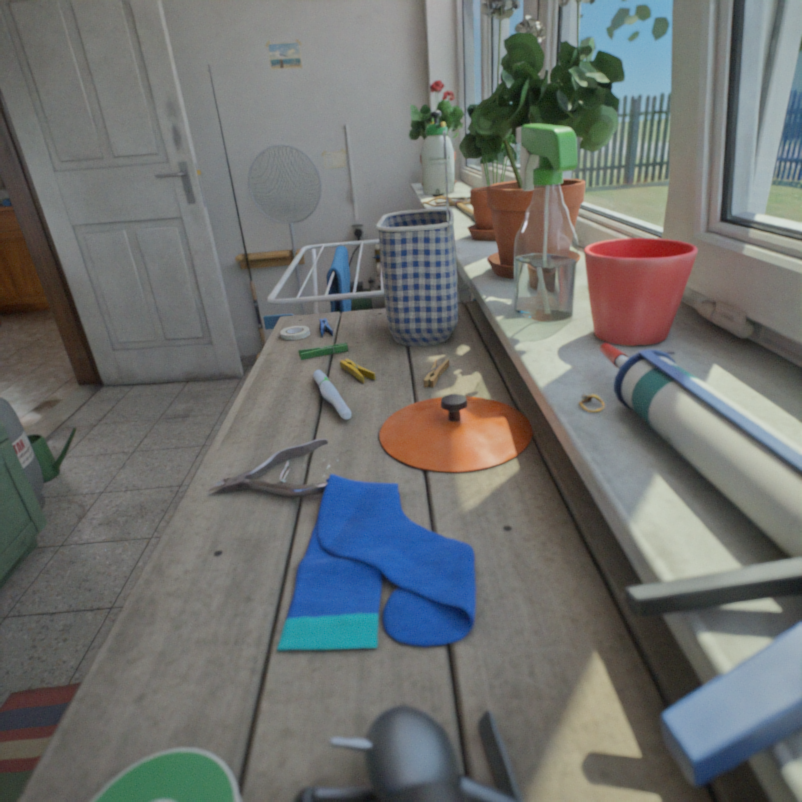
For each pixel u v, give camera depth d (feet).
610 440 1.374
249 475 1.692
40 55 7.696
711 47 1.749
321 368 2.511
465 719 0.972
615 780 0.864
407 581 1.253
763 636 0.836
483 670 1.056
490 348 2.591
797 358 1.671
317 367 2.525
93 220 8.666
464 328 2.867
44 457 7.086
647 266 1.741
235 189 9.015
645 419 1.368
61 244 8.846
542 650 1.087
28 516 5.615
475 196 3.800
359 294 3.579
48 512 6.540
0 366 11.419
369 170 8.978
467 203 5.733
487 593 1.230
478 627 1.148
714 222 1.961
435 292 2.536
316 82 8.400
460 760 0.917
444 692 1.022
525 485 1.586
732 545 1.014
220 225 9.252
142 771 0.865
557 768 0.887
